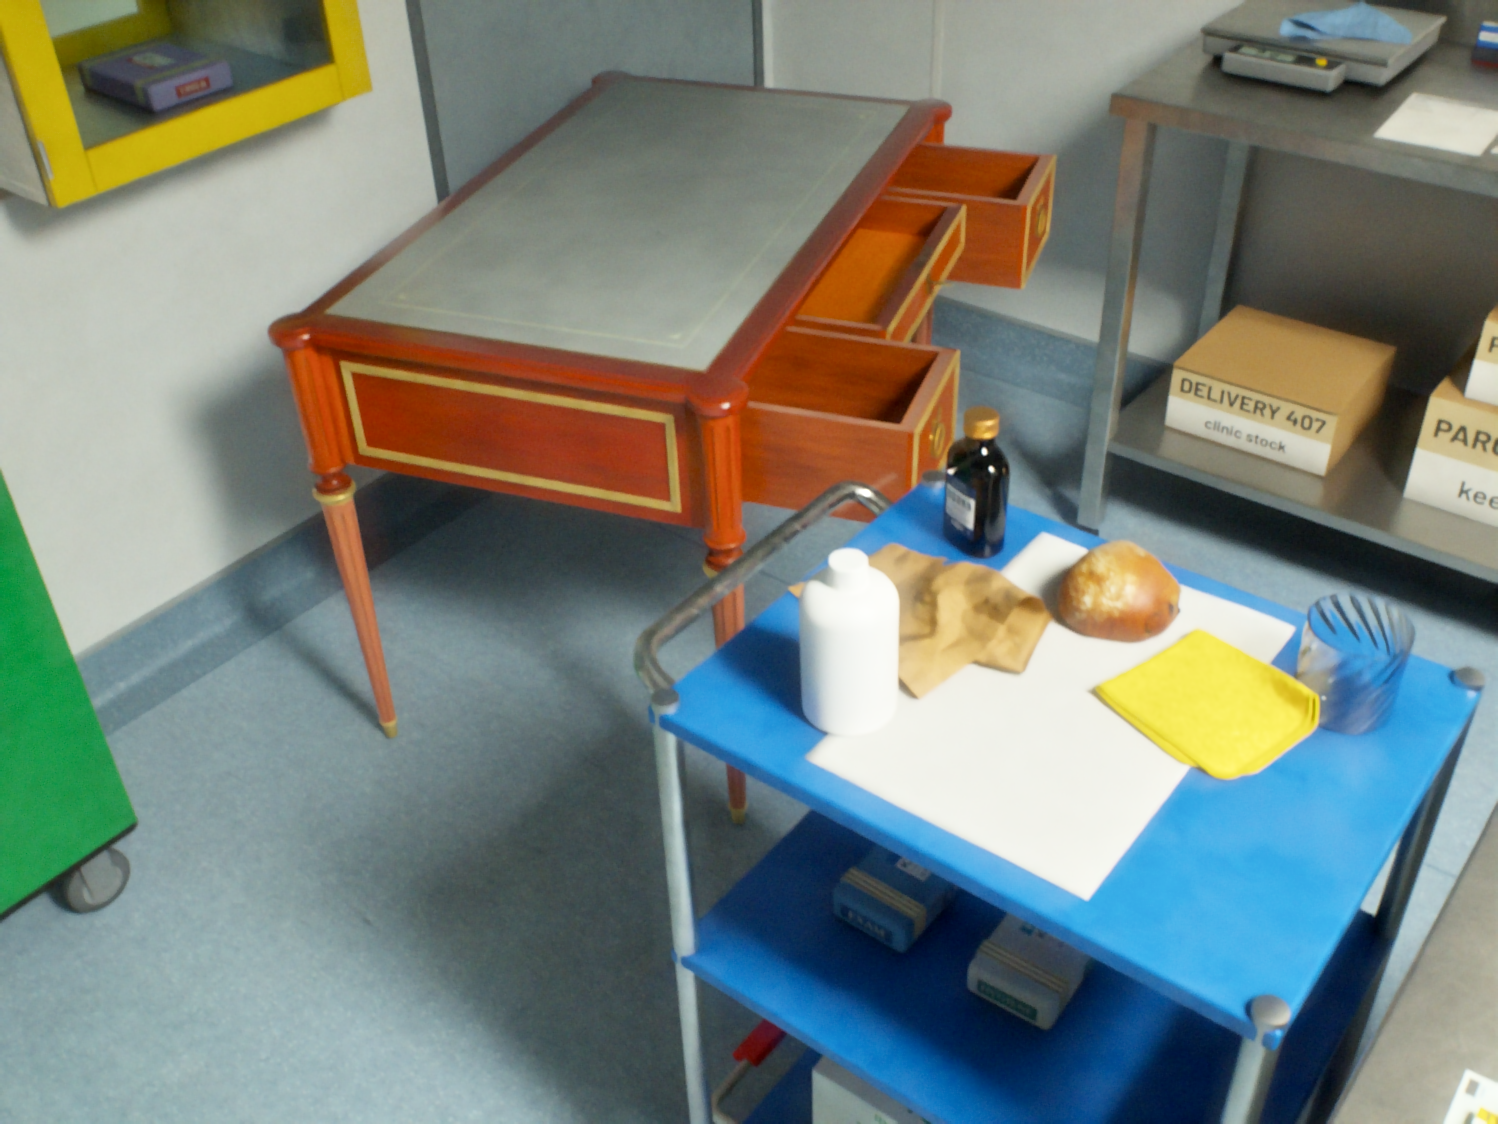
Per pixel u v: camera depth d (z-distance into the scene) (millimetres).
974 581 1282
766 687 1258
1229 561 2787
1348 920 1043
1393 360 2855
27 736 1939
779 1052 1961
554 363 1906
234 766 2433
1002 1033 1337
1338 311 2877
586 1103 1909
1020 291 3317
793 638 1309
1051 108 3048
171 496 2546
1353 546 2811
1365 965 1382
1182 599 1332
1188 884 1070
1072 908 1056
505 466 2045
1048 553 1395
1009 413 3242
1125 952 1024
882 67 3254
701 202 2296
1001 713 1221
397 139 2661
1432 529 2464
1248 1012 980
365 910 2179
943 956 1408
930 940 1424
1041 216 2487
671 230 2216
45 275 2228
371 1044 1992
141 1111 1920
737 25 3293
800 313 2231
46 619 1901
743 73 3369
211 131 2148
